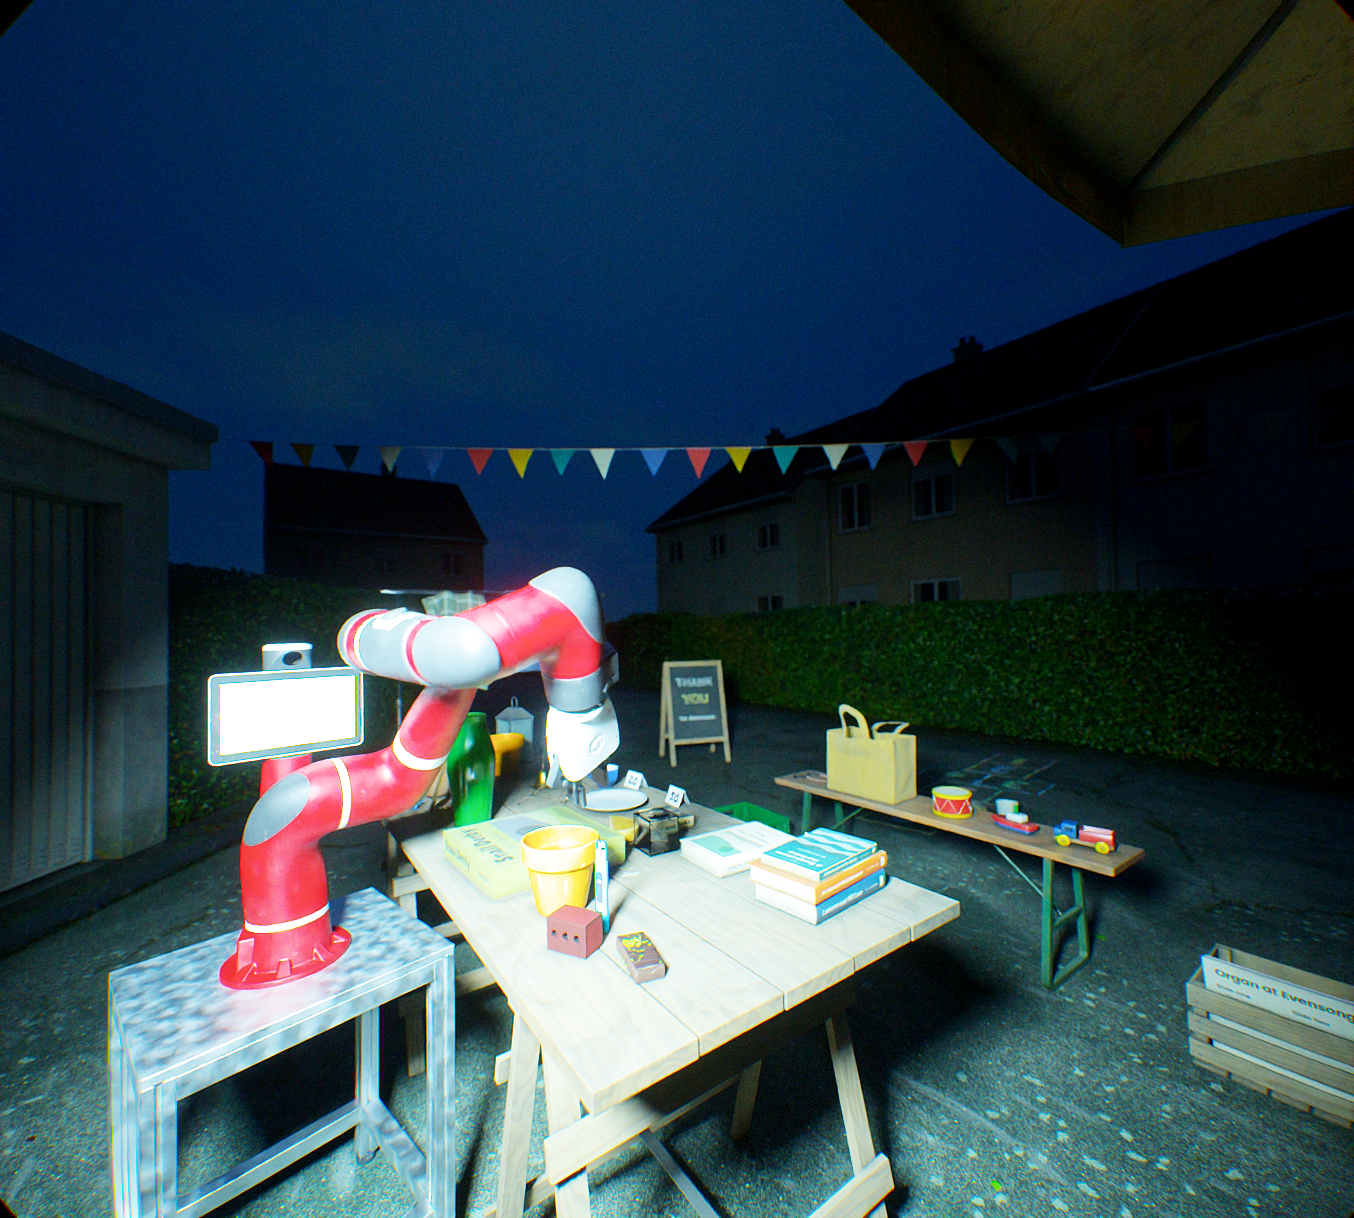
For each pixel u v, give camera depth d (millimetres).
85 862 3373
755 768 5293
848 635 8159
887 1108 1552
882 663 7697
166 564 3724
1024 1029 1843
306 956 1129
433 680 681
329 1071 1722
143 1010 1018
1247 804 4029
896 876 2965
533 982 868
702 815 1631
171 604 3837
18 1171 1396
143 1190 857
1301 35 959
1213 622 5055
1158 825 3637
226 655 4264
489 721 8308
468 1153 1444
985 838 2207
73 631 3316
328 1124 1369
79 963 2332
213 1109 1600
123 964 2315
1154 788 4428
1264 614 4822
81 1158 1451
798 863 1068
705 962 913
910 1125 1500
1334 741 4523
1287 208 1134
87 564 3407
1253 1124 1494
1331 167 1110
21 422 2928
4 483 2967
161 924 2626
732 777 4992
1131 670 5532
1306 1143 1430
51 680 3205
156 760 3632
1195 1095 1588
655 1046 731
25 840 3065
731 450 3661
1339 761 4513
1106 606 5709
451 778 1548
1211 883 2840
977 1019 1890
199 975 1116
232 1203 1336
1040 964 2186
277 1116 1570
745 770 5226
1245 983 1607
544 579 713
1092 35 914
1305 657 4622
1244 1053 1654
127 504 3471
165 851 3514
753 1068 1426
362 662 854
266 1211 1316
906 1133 1477
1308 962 2190
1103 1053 1741
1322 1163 1369
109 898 2917
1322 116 1062
